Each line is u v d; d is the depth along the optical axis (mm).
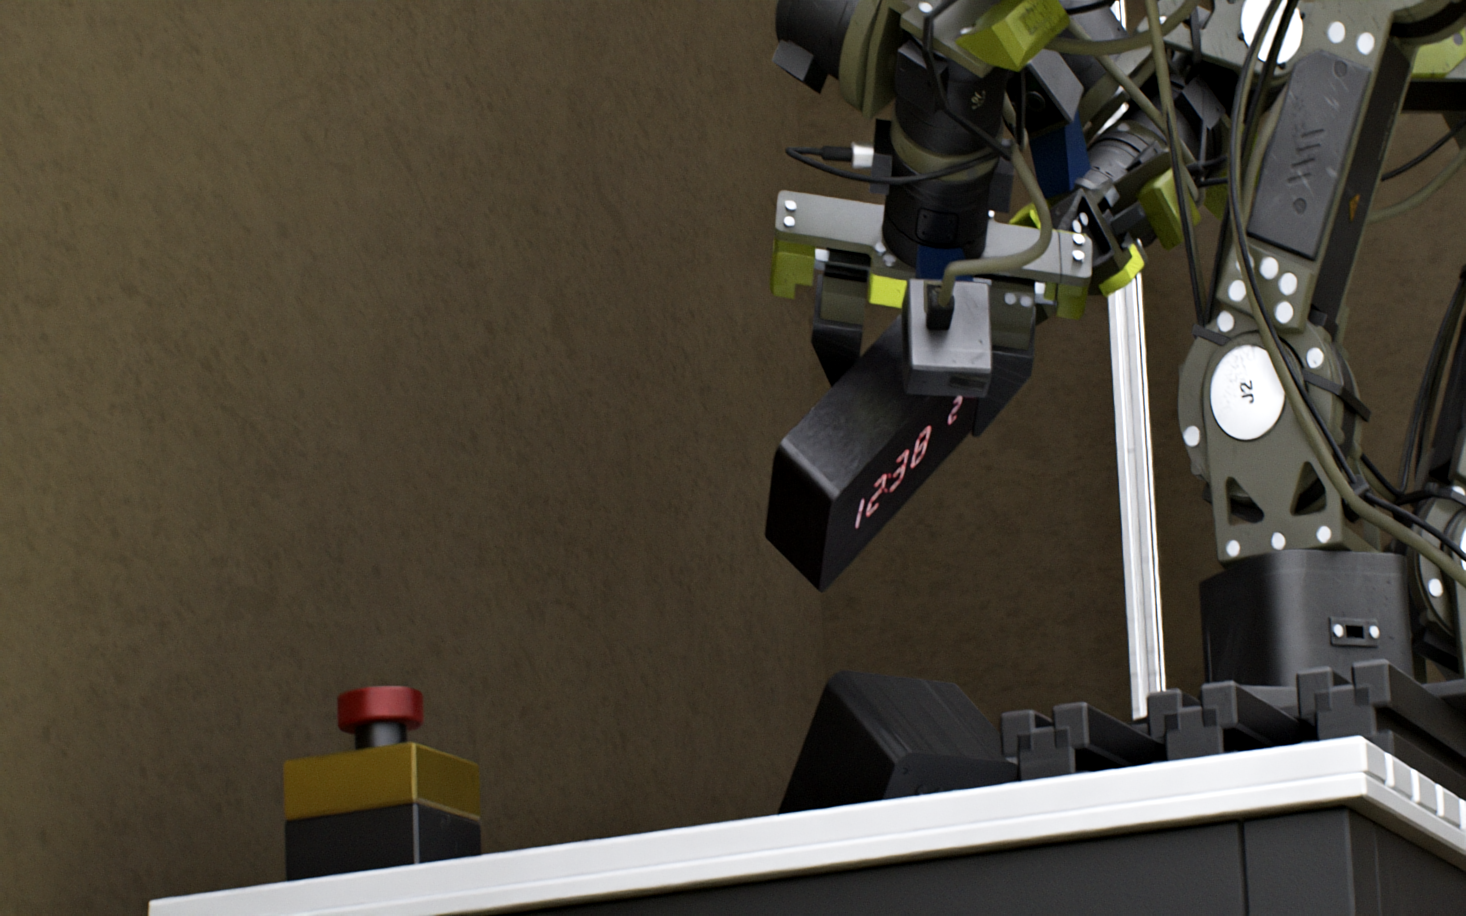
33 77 1971
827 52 2075
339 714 1888
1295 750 1625
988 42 2008
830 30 2069
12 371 1926
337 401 2229
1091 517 2809
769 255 2856
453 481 2352
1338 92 1951
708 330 2737
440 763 1871
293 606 2158
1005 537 2832
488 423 2404
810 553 2130
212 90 2135
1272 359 1925
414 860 1840
